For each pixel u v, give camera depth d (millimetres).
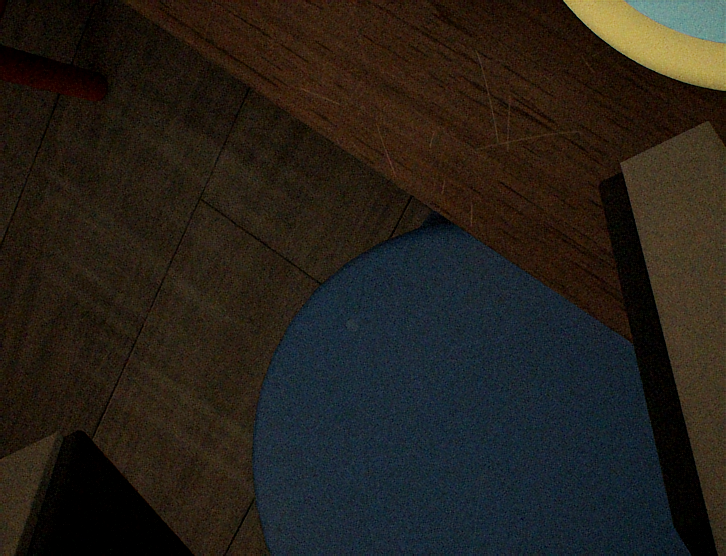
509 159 348
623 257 81
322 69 367
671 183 83
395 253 693
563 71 337
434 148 357
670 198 82
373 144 364
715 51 200
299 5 366
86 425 1392
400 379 708
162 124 1281
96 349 1367
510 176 349
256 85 377
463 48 348
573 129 339
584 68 335
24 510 96
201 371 1314
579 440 671
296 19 367
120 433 1374
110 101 1302
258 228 1255
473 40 346
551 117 341
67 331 1379
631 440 658
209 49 381
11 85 1352
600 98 334
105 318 1354
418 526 721
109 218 1329
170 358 1328
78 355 1379
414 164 360
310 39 367
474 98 349
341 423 729
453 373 694
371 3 357
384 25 356
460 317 685
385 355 709
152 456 1361
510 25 341
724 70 200
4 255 1398
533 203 347
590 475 672
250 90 1231
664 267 77
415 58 354
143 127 1291
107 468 103
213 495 1336
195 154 1271
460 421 698
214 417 1318
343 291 711
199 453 1334
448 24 348
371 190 1196
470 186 354
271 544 762
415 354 701
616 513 669
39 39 1326
